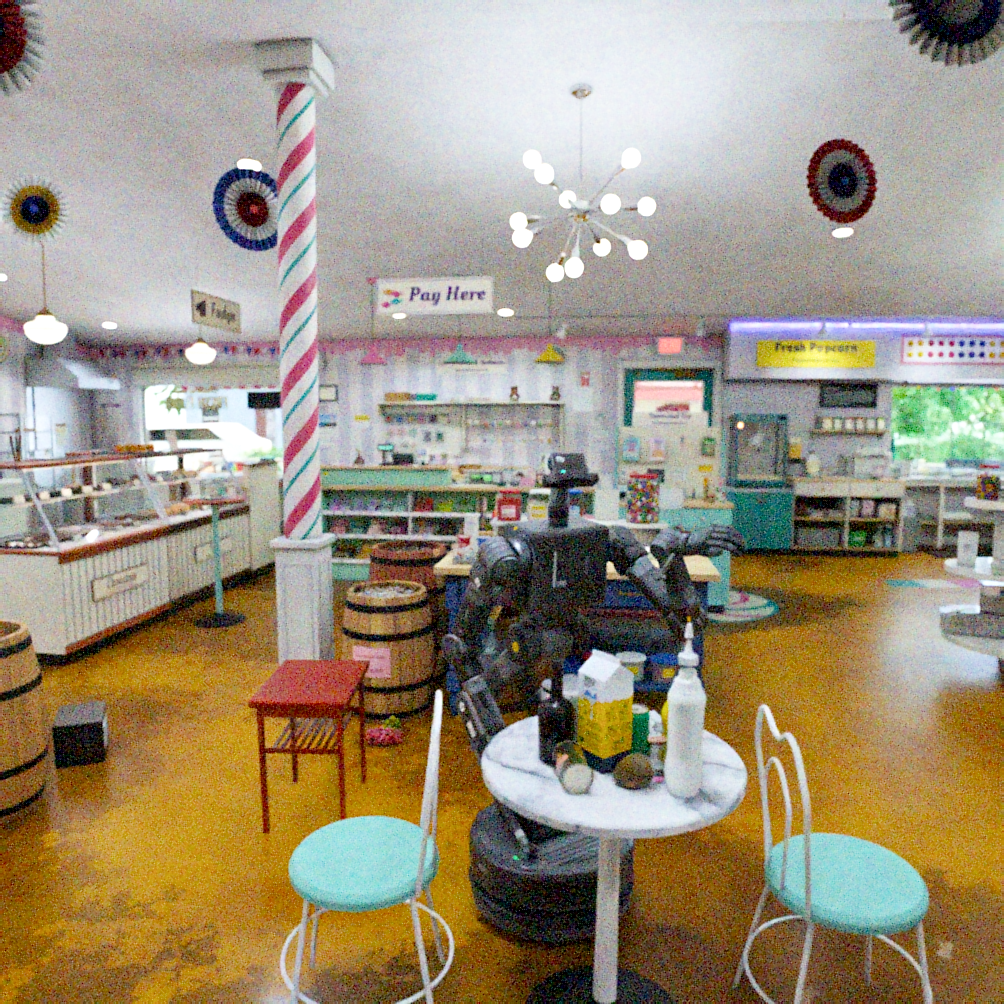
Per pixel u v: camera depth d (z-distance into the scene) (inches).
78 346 380.38
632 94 157.17
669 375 355.67
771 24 132.62
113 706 155.55
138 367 383.42
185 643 200.86
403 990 77.45
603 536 87.65
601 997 71.12
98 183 201.02
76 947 82.33
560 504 86.07
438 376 365.19
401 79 153.57
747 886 95.22
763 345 326.10
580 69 148.91
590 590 87.83
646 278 272.63
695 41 138.64
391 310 245.56
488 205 214.45
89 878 95.66
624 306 306.90
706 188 199.81
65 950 81.72
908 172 185.36
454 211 218.97
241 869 98.95
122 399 388.88
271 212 163.58
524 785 64.12
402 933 86.66
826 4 123.12
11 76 69.99
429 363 365.08
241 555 270.90
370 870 68.70
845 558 323.70
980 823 108.37
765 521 327.22
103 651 192.79
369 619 145.36
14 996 74.18
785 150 177.90
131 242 244.31
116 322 341.71
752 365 327.98
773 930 86.44
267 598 252.48
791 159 182.12
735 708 155.99
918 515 351.09
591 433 358.33
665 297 293.77
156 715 151.26
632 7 125.72
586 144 178.81
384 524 281.52
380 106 163.88
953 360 315.74
